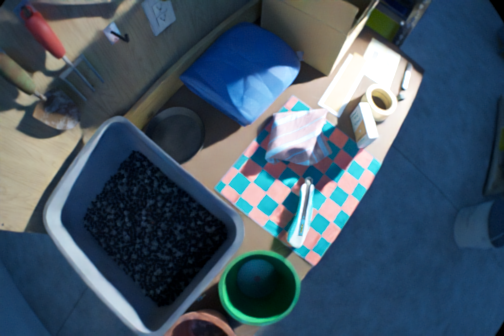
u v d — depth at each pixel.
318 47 0.656
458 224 1.404
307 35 0.639
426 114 1.657
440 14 1.988
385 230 1.468
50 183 0.527
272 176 0.669
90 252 0.556
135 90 0.625
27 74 0.307
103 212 0.630
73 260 0.474
